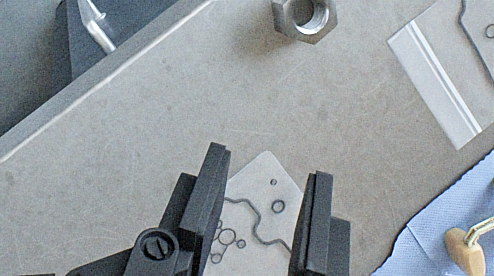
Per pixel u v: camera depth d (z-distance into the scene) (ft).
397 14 1.034
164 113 1.001
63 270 1.031
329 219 0.494
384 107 1.068
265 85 1.021
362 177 1.091
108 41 1.478
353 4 1.017
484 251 1.165
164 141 1.012
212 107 1.013
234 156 1.039
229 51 0.998
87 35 1.962
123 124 0.994
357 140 1.073
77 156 0.992
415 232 1.132
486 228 1.066
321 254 0.460
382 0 1.024
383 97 1.064
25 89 3.966
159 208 1.036
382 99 1.064
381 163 1.091
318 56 1.026
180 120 1.009
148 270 0.450
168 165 1.022
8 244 1.004
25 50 3.912
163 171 1.023
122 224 1.031
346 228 0.518
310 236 0.476
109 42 1.480
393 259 1.136
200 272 0.523
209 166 0.548
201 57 0.992
